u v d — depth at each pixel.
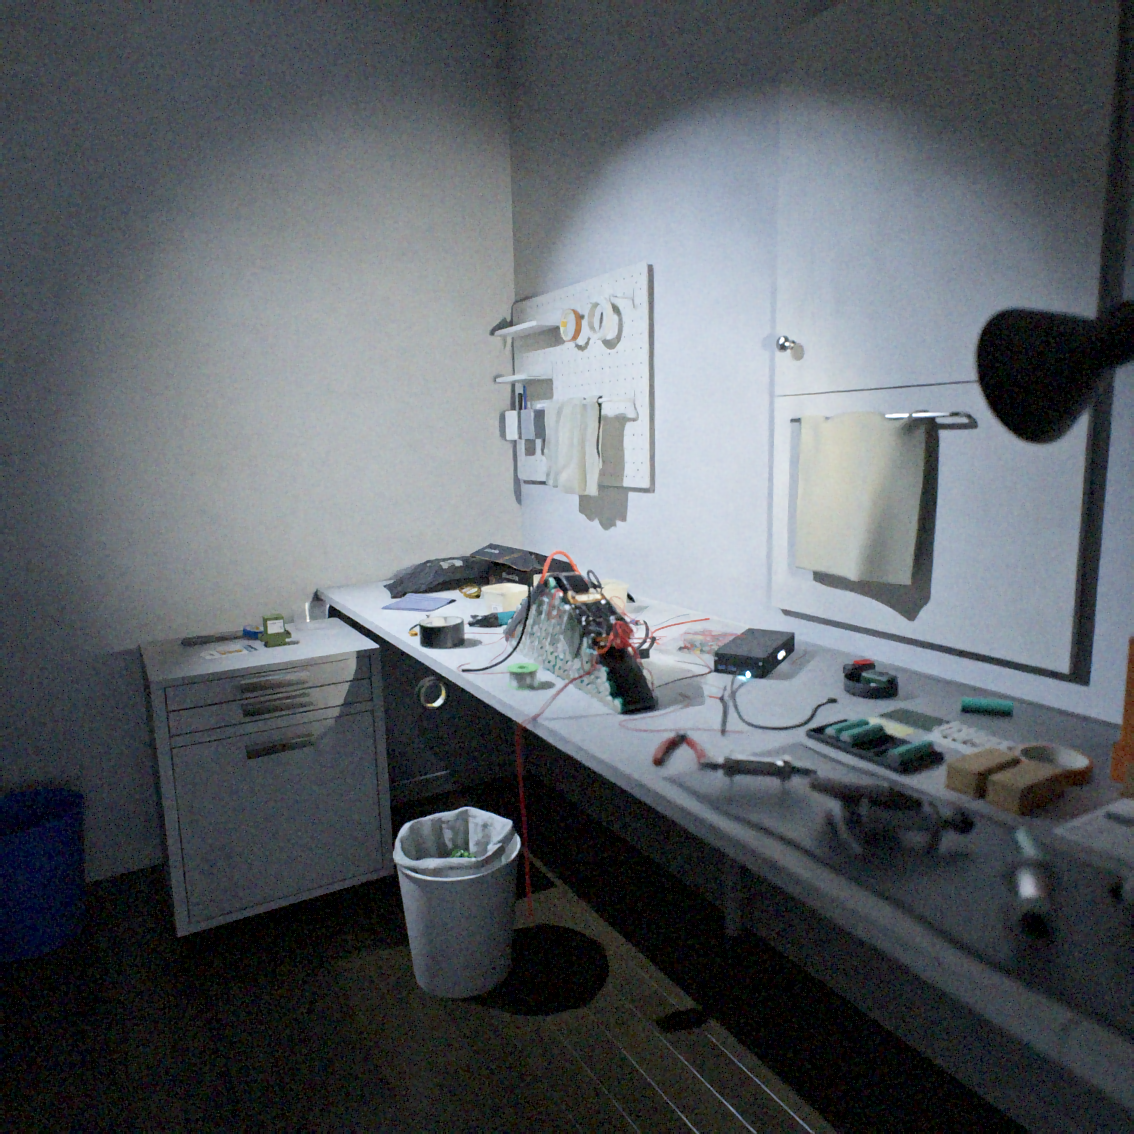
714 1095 1.459
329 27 2.268
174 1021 1.680
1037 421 0.761
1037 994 0.622
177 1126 1.420
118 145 2.055
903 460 1.392
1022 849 0.804
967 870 0.796
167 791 1.769
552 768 2.750
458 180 2.509
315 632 2.134
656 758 1.068
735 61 1.708
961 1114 1.406
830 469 1.519
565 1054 1.564
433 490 2.596
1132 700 0.960
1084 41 1.117
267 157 2.231
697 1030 1.619
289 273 2.297
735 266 1.770
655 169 1.970
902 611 1.464
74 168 2.015
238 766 1.839
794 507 1.663
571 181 2.293
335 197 2.334
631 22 1.992
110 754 2.222
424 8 2.392
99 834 2.234
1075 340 0.721
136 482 2.171
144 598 2.216
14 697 2.093
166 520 2.219
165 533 2.222
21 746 2.114
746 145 1.706
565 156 2.307
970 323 1.299
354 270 2.386
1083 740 1.121
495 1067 1.536
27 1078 1.537
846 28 1.441
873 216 1.433
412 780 2.681
